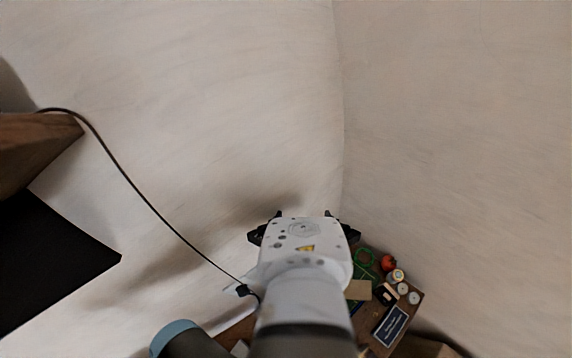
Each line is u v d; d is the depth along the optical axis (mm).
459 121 99
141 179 106
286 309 58
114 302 108
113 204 90
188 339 73
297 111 194
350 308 301
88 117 51
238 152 170
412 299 247
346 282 104
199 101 113
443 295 213
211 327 352
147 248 133
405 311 238
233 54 106
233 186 187
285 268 101
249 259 287
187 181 143
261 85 144
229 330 309
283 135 200
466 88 73
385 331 212
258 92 146
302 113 201
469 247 136
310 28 130
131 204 105
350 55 167
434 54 80
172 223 148
